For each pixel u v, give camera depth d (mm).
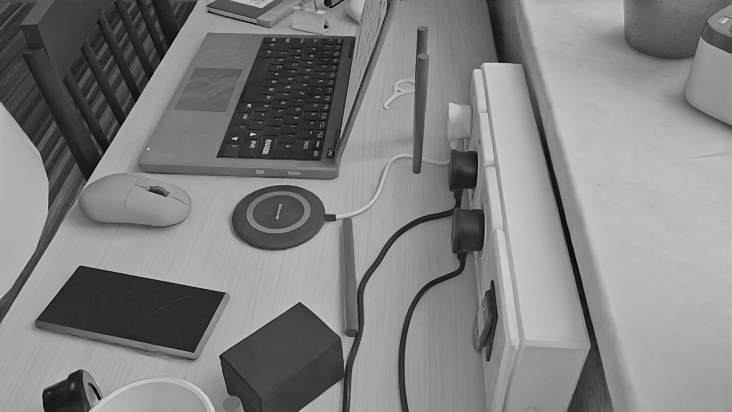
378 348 542
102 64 2425
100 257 623
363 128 785
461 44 946
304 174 705
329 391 511
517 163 560
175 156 717
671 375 362
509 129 598
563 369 432
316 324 496
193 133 750
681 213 463
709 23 524
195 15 1024
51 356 537
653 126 546
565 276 460
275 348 479
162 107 823
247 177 715
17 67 2411
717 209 466
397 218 663
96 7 877
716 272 420
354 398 506
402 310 572
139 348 536
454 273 594
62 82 753
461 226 544
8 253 210
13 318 568
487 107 631
